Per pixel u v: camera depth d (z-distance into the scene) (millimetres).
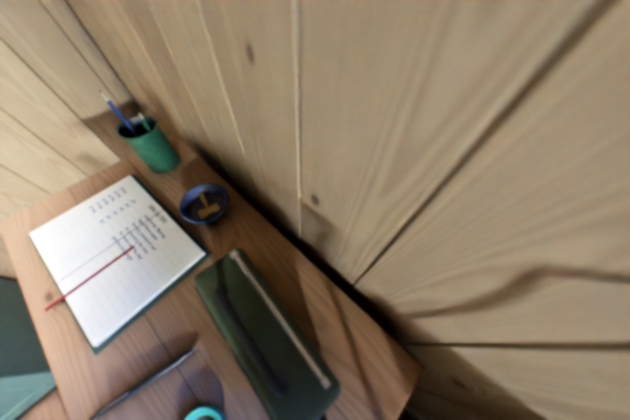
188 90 377
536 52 83
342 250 334
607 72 75
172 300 370
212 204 466
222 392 309
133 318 352
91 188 487
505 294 165
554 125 91
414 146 142
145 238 415
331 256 386
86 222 430
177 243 411
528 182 110
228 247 422
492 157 115
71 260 390
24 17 593
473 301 196
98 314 346
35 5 594
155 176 509
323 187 257
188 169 523
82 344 334
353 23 122
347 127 173
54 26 636
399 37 111
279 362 232
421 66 112
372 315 432
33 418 867
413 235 197
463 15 90
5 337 746
